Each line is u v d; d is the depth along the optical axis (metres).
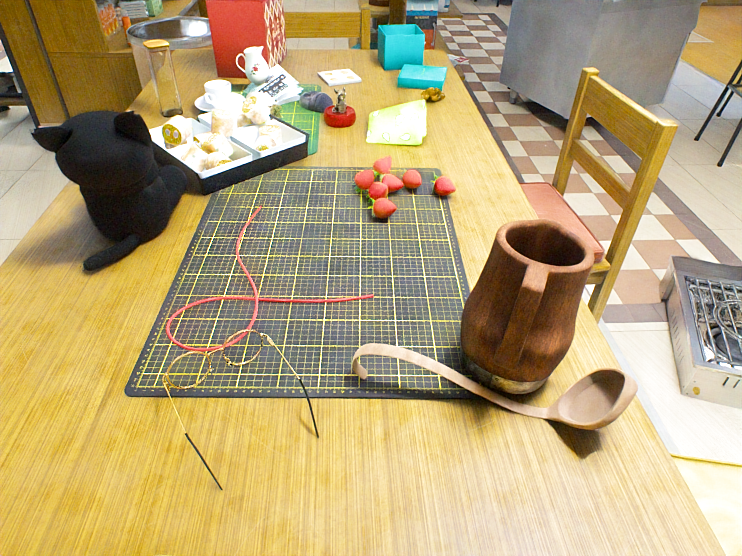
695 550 0.500
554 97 3.024
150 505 0.526
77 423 0.600
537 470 0.563
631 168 2.782
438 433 0.597
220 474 0.553
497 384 0.616
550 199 1.546
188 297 0.768
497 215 0.962
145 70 2.292
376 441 0.588
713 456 1.443
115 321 0.730
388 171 1.043
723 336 1.568
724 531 0.787
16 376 0.652
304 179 1.052
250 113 1.103
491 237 0.906
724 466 0.879
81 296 0.770
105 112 0.738
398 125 1.185
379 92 1.449
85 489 0.538
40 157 2.776
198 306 0.754
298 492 0.539
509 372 0.597
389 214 0.921
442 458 0.572
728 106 3.507
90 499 0.530
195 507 0.525
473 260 0.854
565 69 2.897
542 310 0.557
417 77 1.467
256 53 1.359
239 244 0.874
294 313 0.745
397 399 0.633
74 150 0.705
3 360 0.672
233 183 1.026
